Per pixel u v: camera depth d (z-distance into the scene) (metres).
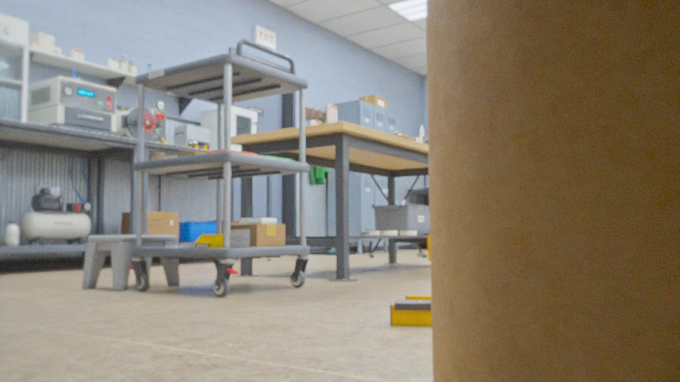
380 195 7.054
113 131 4.119
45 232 3.787
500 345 0.416
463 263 0.463
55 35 4.379
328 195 7.043
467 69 0.461
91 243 2.498
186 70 2.243
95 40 4.652
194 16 5.526
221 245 2.562
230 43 5.906
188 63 2.237
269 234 2.338
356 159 3.912
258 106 6.370
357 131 2.892
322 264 4.491
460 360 0.466
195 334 1.315
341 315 1.611
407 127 9.002
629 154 0.345
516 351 0.402
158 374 0.935
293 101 6.646
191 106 5.442
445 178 0.499
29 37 4.120
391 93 8.633
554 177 0.381
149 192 4.984
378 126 7.187
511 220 0.409
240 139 3.163
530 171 0.396
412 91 9.200
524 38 0.404
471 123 0.454
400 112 8.837
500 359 0.416
